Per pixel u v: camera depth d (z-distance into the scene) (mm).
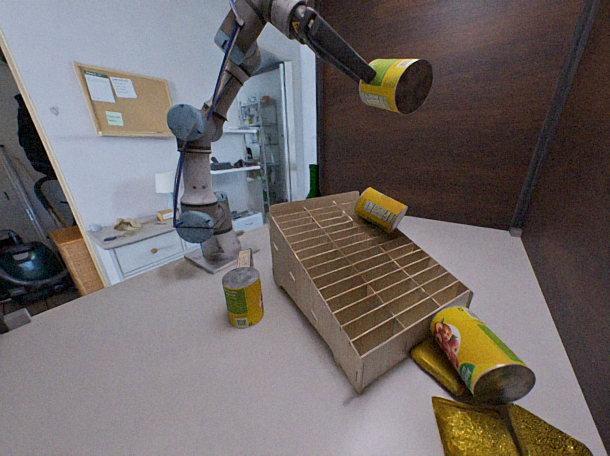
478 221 924
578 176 482
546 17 674
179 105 457
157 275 651
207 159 534
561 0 650
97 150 1343
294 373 358
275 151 4239
